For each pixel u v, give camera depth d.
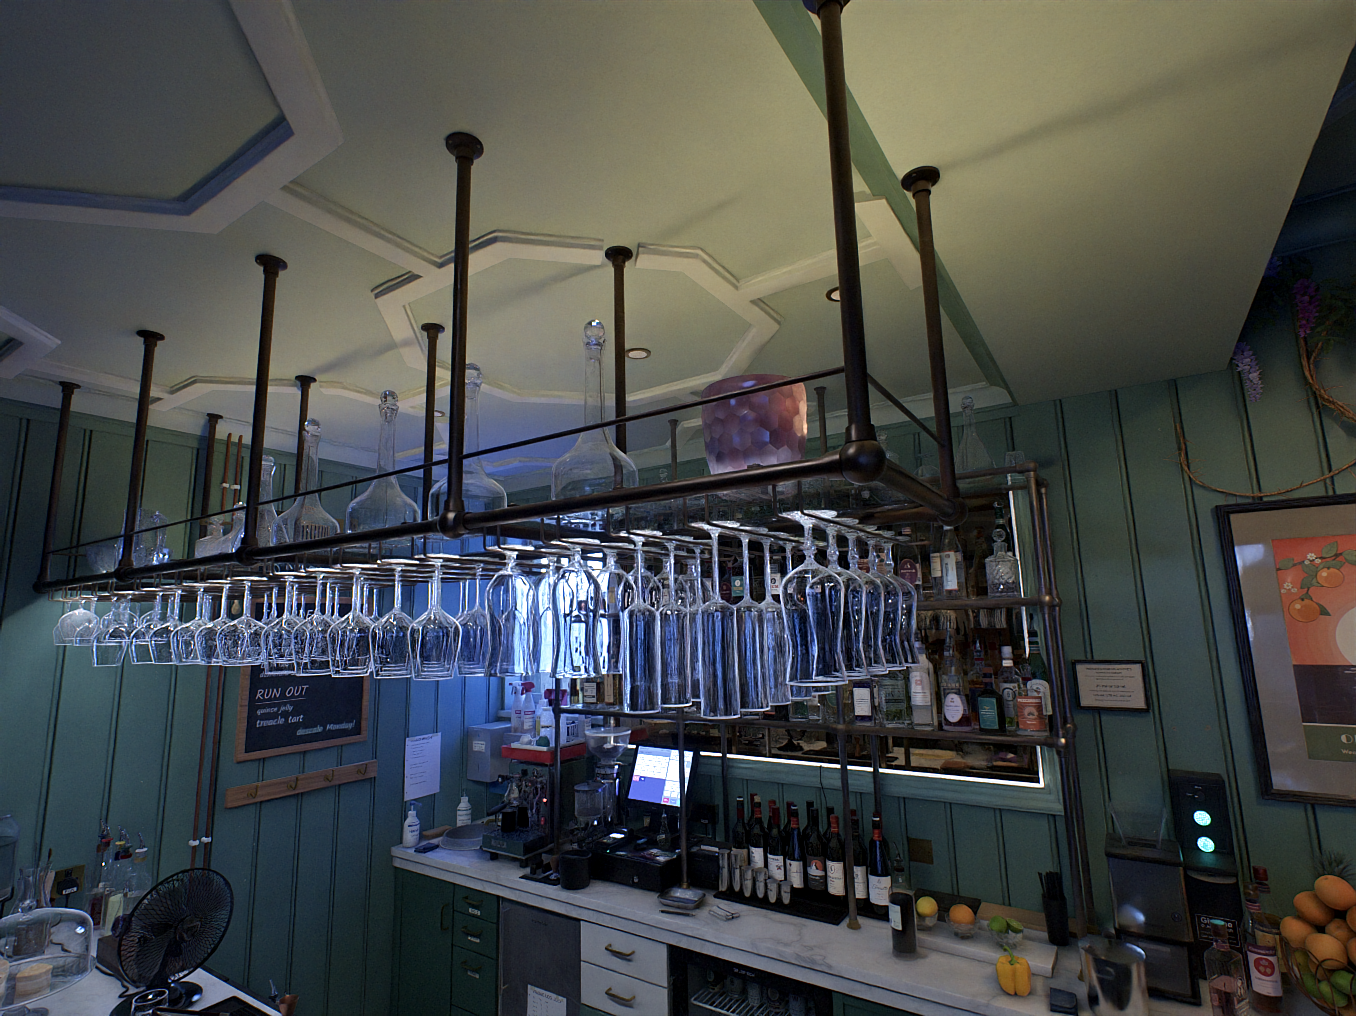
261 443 1.561
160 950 1.705
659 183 1.385
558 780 3.109
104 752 2.430
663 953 2.439
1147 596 2.320
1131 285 1.677
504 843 3.007
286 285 1.754
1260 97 1.071
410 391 2.537
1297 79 1.037
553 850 3.186
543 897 2.750
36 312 1.865
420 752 3.481
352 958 3.081
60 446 2.351
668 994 2.416
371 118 1.190
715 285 1.757
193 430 2.765
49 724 2.319
